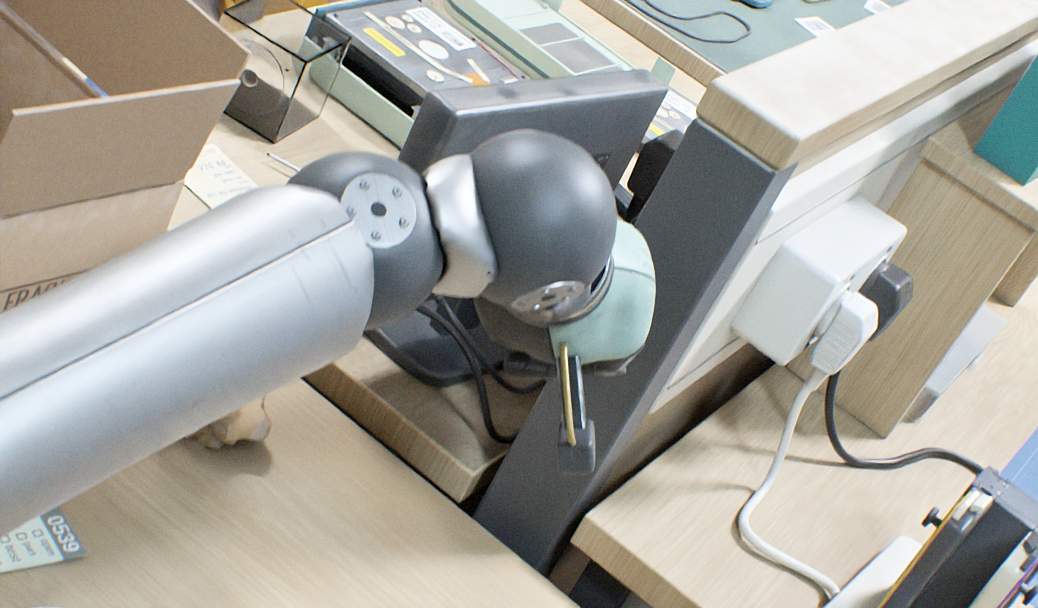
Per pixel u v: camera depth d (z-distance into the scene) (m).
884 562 1.102
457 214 0.683
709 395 1.246
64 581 0.872
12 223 0.916
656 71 1.698
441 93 1.004
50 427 0.584
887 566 1.099
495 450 1.100
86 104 0.872
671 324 0.965
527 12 1.715
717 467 1.138
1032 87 1.154
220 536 0.945
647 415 1.097
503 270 0.700
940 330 1.217
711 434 1.168
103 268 0.629
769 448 1.186
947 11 1.201
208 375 0.622
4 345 0.589
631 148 1.180
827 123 0.931
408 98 1.371
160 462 0.973
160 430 0.618
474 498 1.186
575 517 1.056
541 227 0.691
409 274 0.674
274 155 1.283
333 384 1.108
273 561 0.947
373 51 1.377
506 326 0.835
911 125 1.166
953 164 1.173
